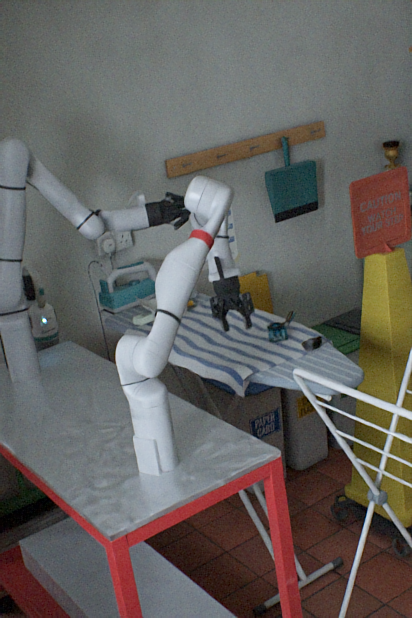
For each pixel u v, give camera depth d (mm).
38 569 2689
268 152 3592
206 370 2516
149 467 1986
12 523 3160
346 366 2368
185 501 1875
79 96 3062
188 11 3247
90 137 3117
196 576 3000
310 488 3429
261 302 3661
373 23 3785
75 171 3110
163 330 1908
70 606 2509
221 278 2319
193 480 1938
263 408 3349
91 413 2353
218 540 3185
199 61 3317
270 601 2782
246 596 2860
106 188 3194
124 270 3137
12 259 2508
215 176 3463
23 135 2972
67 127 3059
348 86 3773
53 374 2662
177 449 2025
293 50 3564
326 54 3668
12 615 2944
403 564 2899
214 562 3061
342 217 3904
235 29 3382
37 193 3043
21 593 2699
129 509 1862
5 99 2912
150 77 3209
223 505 3404
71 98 3047
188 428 2184
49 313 2976
